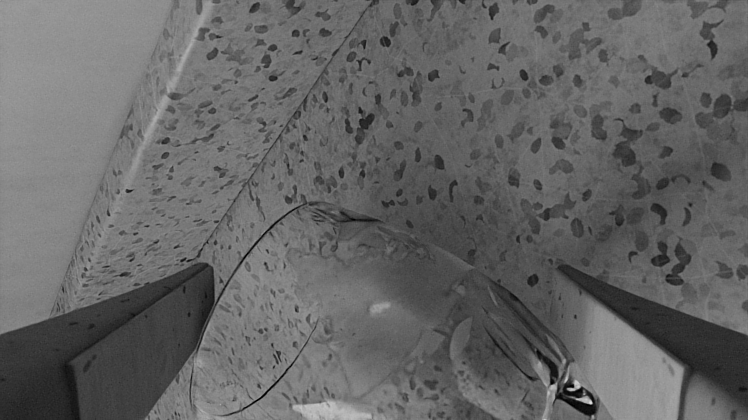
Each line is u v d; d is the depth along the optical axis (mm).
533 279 162
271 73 197
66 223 248
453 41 172
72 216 246
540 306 161
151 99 187
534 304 162
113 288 283
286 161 237
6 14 149
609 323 105
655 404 86
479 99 167
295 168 234
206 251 295
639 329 96
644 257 139
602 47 140
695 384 77
